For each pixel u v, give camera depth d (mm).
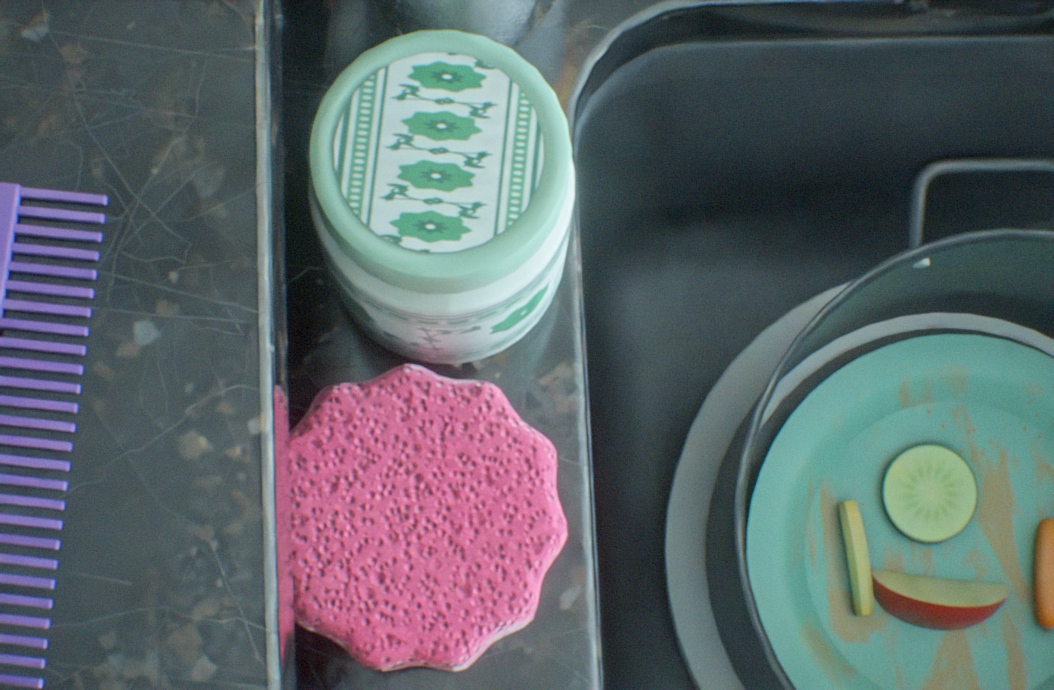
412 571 585
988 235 749
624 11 664
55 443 470
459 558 586
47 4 496
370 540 587
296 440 593
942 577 847
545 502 591
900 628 842
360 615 582
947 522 845
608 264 888
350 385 598
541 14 663
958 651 841
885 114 779
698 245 896
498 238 526
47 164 487
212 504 471
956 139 811
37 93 491
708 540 838
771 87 747
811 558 848
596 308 882
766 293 899
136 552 468
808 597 842
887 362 853
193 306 481
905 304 845
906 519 845
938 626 833
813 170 841
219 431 475
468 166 530
